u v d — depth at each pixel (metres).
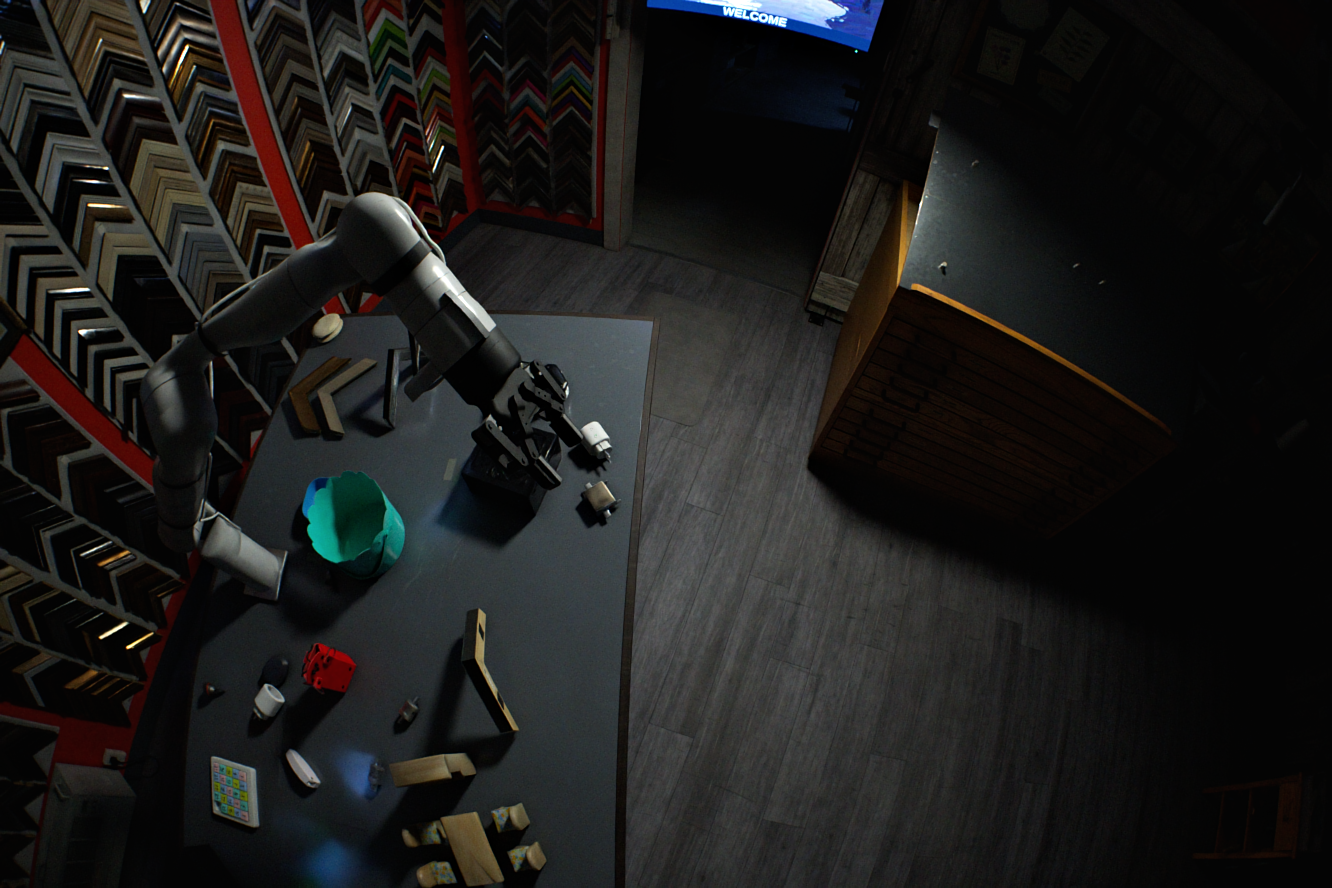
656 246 2.723
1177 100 0.894
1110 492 1.564
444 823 0.597
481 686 0.669
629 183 2.357
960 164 1.216
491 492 0.917
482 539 0.912
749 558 1.894
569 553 0.928
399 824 0.616
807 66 5.648
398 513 0.900
